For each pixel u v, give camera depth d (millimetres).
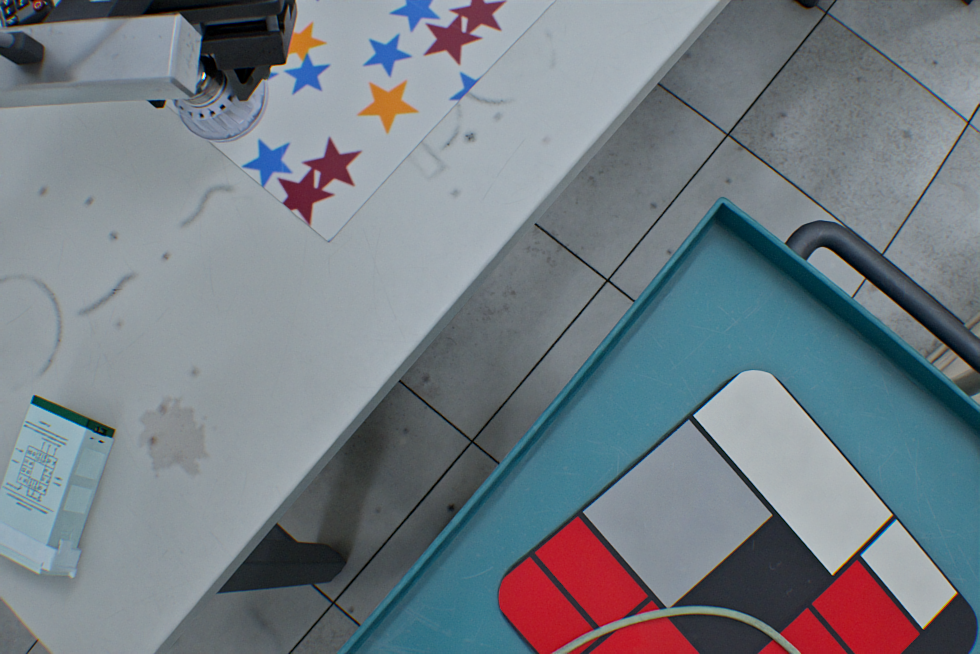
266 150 639
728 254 633
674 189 1476
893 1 1557
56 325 613
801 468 594
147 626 564
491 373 1412
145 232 628
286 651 1317
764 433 600
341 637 1322
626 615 574
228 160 639
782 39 1539
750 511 588
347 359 604
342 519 1364
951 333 653
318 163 636
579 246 1457
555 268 1449
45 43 317
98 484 586
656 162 1488
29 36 304
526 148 636
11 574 572
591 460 602
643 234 1460
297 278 617
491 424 1394
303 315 611
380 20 661
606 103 643
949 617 566
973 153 1486
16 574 572
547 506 596
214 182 635
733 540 584
